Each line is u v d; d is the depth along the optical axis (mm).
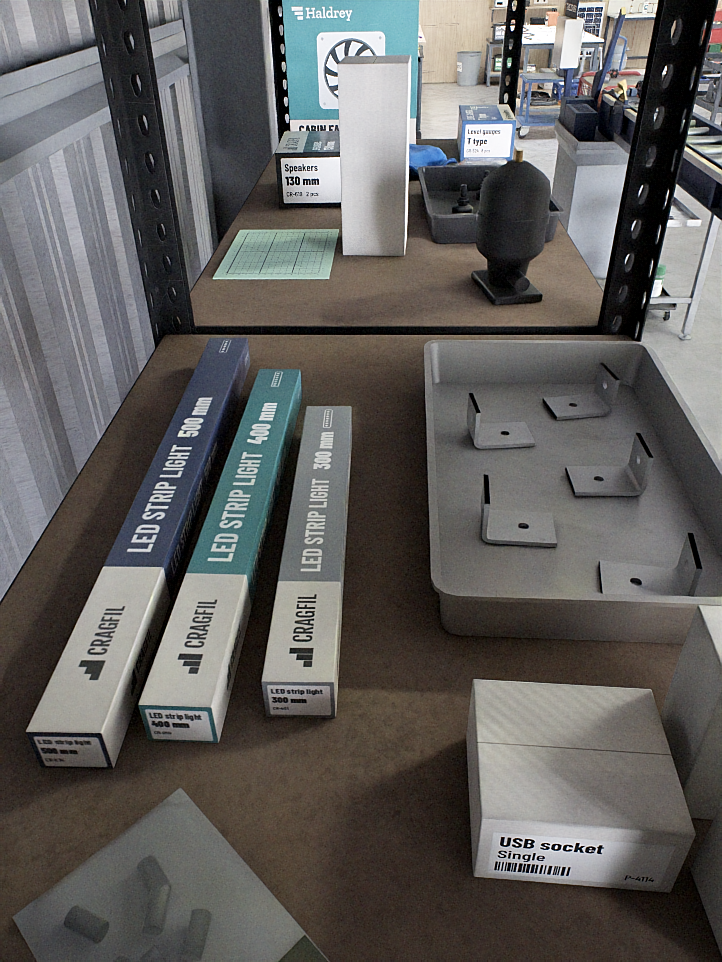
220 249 1239
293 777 439
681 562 555
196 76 1927
